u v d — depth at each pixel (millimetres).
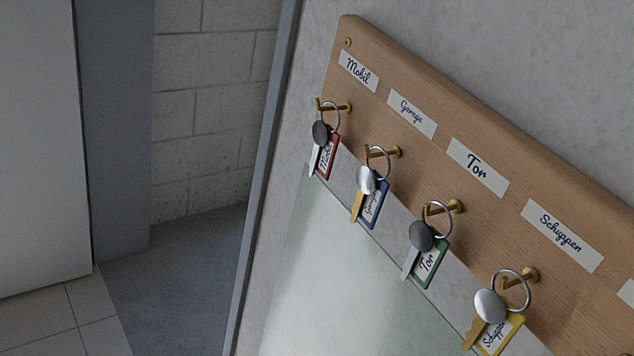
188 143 1875
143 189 1734
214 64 1728
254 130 2013
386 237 447
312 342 596
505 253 320
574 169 287
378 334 484
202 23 1612
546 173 287
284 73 524
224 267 1936
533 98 306
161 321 1698
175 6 1531
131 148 1607
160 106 1715
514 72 313
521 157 298
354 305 508
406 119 369
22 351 1523
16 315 1609
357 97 411
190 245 1987
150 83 1504
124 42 1386
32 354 1522
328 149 430
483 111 321
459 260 355
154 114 1721
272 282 657
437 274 403
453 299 394
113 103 1479
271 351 699
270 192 613
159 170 1880
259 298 701
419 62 363
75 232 1627
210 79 1756
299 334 620
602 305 274
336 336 548
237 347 809
